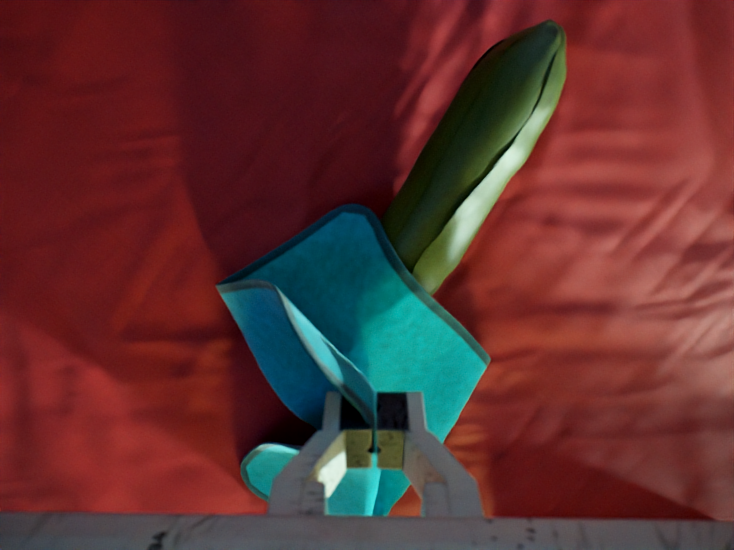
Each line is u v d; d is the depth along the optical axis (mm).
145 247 204
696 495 256
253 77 187
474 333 223
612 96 196
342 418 139
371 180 201
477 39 187
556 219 209
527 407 235
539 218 209
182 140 192
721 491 256
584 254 214
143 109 188
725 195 210
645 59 193
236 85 188
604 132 200
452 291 216
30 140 189
